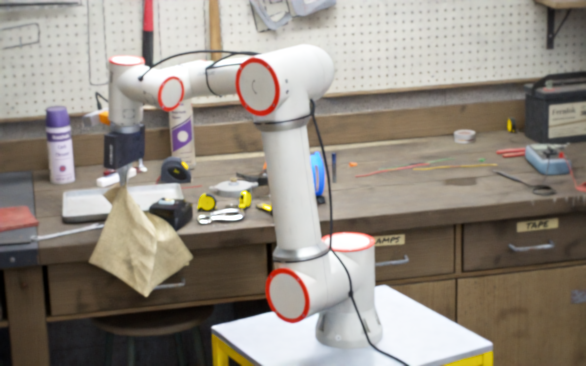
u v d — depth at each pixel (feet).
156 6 11.824
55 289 10.067
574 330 11.160
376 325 9.131
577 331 11.169
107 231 9.943
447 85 12.617
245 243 10.189
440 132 12.680
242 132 12.253
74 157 11.976
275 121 8.399
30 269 9.981
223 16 11.980
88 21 11.729
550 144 11.746
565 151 12.003
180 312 11.017
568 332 11.153
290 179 8.507
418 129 12.623
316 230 8.643
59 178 11.471
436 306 10.816
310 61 8.530
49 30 11.678
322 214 10.413
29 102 11.814
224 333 9.373
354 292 8.974
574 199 10.699
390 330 9.333
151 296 10.250
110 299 10.185
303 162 8.527
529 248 10.704
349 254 8.904
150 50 11.809
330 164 11.824
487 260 10.794
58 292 10.079
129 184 11.399
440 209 10.469
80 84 11.868
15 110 11.806
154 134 12.078
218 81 9.358
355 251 8.909
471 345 9.036
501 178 11.230
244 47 12.101
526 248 10.699
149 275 9.922
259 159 12.063
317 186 11.165
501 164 11.649
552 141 12.211
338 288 8.767
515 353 11.097
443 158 11.900
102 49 11.825
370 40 12.342
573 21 12.730
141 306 10.285
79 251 9.920
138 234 9.916
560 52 12.789
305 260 8.569
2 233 10.194
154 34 11.889
